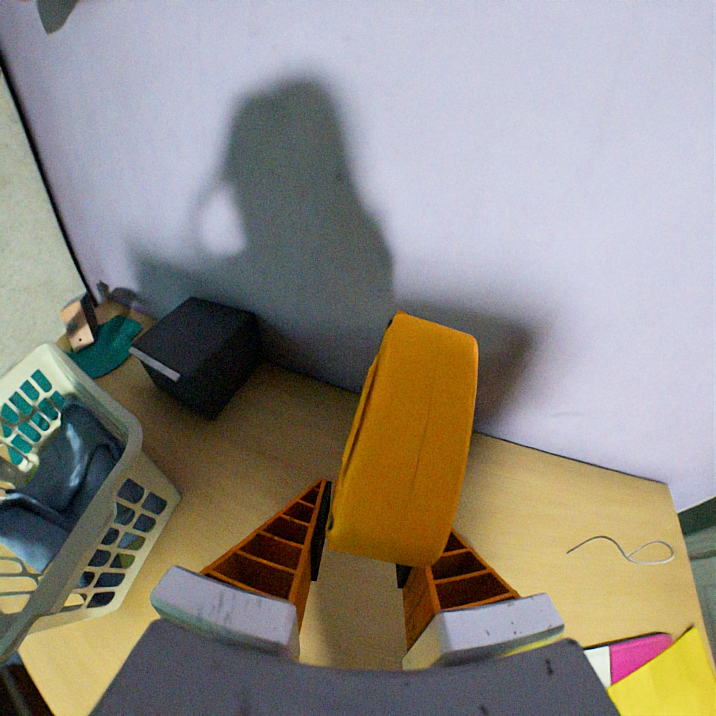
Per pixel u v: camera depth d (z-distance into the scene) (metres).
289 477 0.225
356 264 0.198
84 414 0.192
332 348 0.271
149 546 0.147
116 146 0.167
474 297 0.179
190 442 0.236
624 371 0.152
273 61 0.097
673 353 0.117
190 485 0.203
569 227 0.116
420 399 0.055
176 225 0.229
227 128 0.141
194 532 0.173
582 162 0.086
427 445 0.051
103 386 0.268
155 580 0.132
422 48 0.075
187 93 0.119
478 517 0.202
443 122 0.106
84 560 0.065
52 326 0.374
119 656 0.074
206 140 0.152
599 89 0.053
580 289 0.137
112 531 0.144
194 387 0.216
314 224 0.185
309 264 0.212
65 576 0.054
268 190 0.175
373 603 0.149
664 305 0.104
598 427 0.200
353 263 0.198
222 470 0.220
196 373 0.214
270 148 0.149
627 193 0.081
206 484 0.207
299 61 0.096
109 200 0.232
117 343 0.328
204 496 0.199
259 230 0.204
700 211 0.057
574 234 0.117
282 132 0.138
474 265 0.163
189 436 0.241
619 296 0.123
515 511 0.203
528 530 0.188
